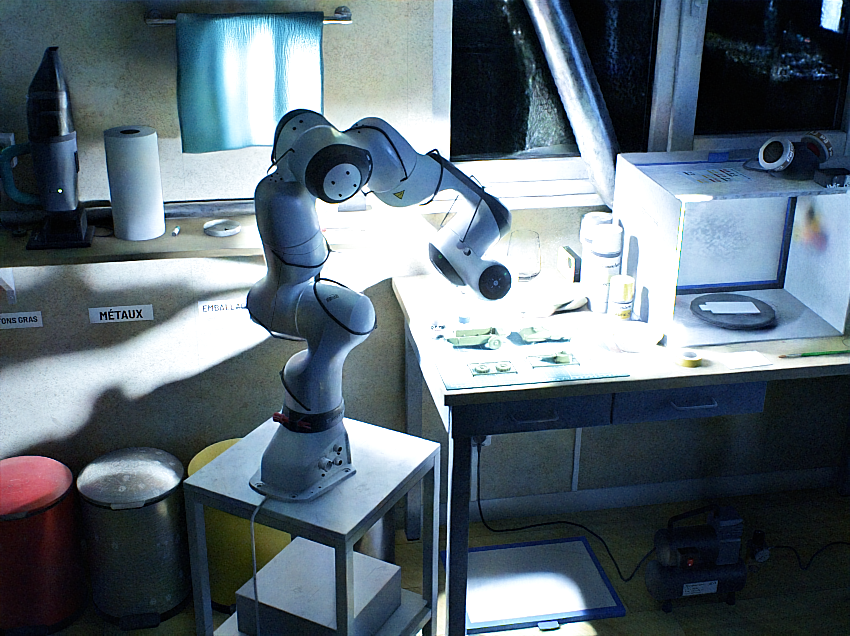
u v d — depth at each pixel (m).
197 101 2.412
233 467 2.209
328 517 2.051
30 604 2.604
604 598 2.777
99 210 2.518
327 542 2.031
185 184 2.589
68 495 2.608
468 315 2.419
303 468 2.098
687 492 3.215
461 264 2.137
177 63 2.377
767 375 2.311
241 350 2.782
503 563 2.907
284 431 2.143
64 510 2.595
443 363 2.306
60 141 2.298
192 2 2.432
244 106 2.455
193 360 2.768
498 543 3.023
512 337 2.430
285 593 2.302
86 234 2.425
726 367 2.311
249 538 2.646
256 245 2.408
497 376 2.253
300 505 2.086
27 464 2.633
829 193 2.376
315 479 2.133
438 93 2.642
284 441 2.129
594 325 2.503
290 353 2.811
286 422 2.142
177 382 2.784
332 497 2.113
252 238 2.450
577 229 2.825
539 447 3.066
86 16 2.402
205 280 2.691
